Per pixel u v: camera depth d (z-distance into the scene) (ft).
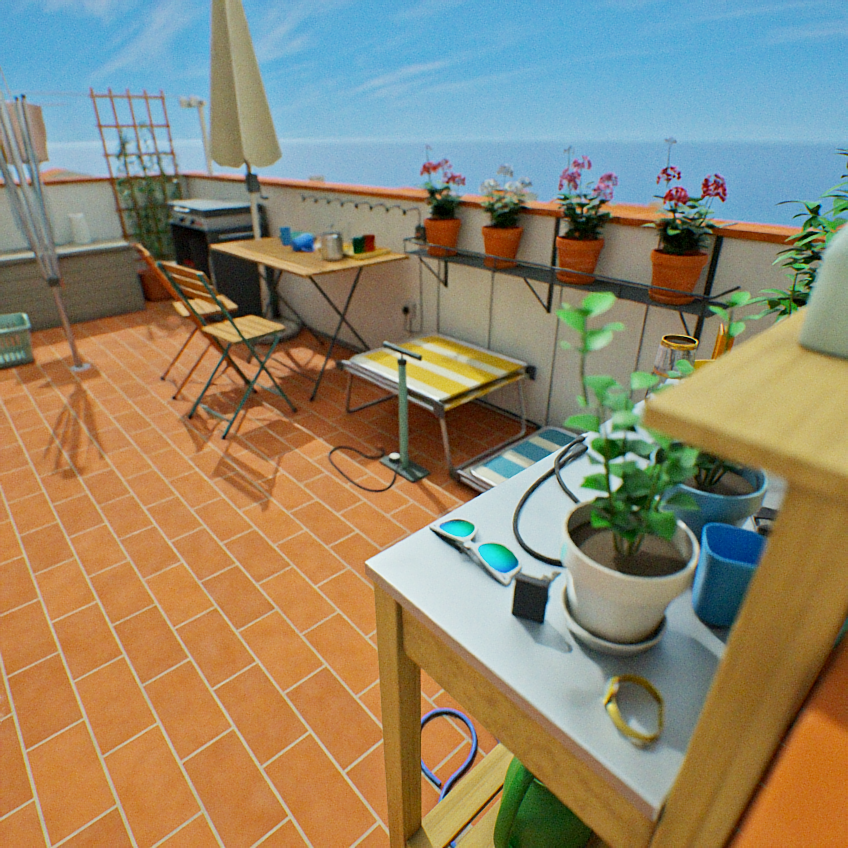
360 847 3.735
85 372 11.450
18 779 4.129
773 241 5.703
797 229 5.900
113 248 14.456
